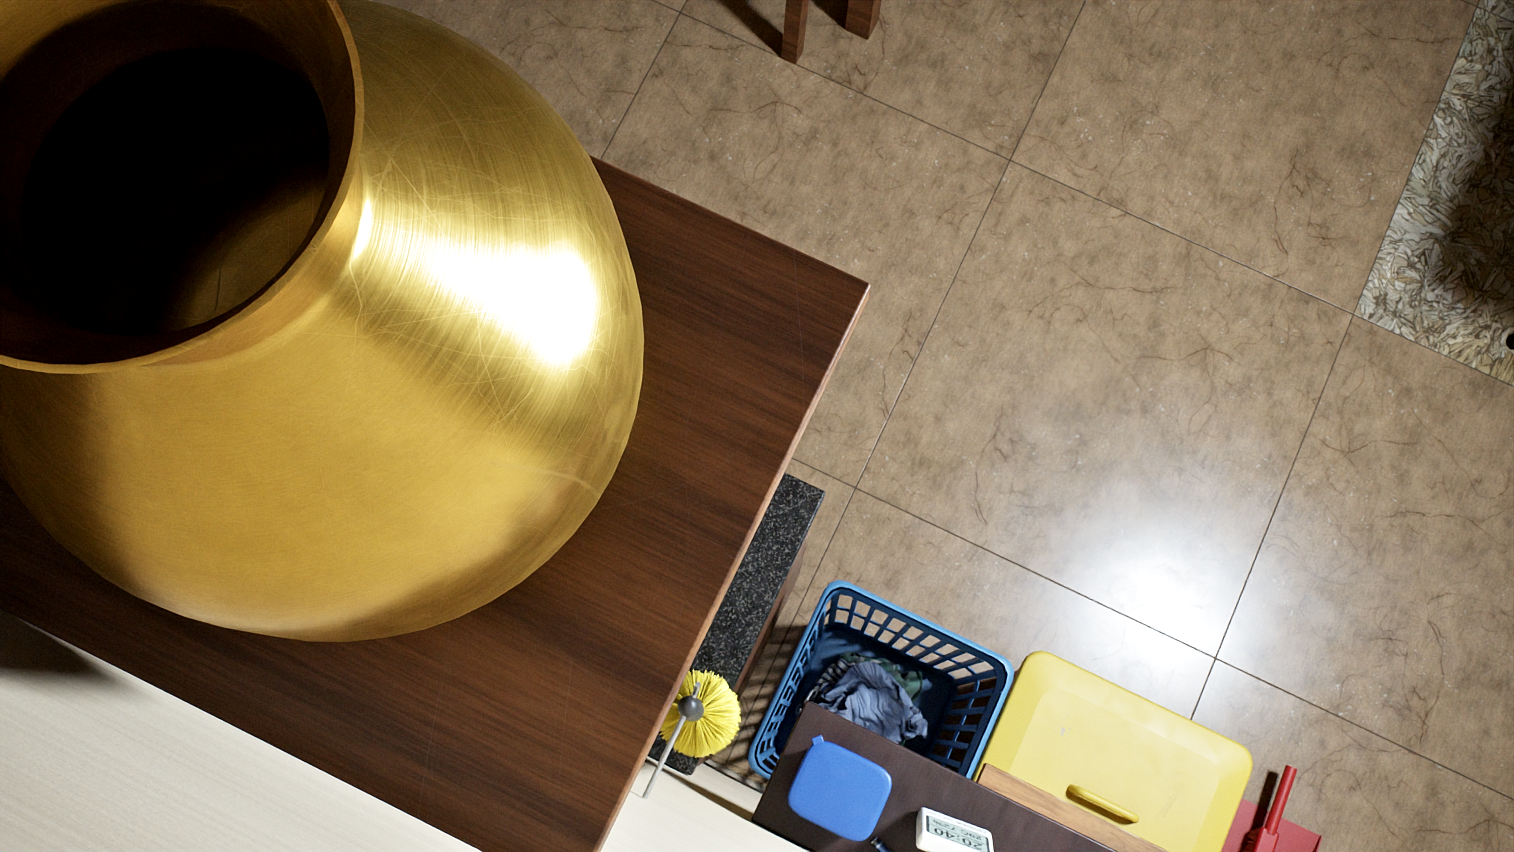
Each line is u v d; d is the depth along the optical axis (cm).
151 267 55.6
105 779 36.7
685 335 58.7
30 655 47.7
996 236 282.5
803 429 59.1
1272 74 291.3
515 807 54.5
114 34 36.8
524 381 42.0
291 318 36.4
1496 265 283.2
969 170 285.4
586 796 54.7
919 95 288.7
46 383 38.4
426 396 39.8
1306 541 270.3
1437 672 265.4
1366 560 269.8
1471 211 285.6
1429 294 281.6
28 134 37.1
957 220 283.0
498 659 55.7
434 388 39.9
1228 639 266.0
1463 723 263.5
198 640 55.7
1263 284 281.4
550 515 46.4
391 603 44.1
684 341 58.7
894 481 271.3
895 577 267.3
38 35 35.4
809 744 151.0
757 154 285.3
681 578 56.5
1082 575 268.1
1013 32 292.2
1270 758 261.4
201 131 53.9
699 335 58.7
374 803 51.2
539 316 42.1
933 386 275.5
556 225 43.1
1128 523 270.4
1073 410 275.0
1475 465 274.2
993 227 282.9
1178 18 293.6
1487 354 279.1
